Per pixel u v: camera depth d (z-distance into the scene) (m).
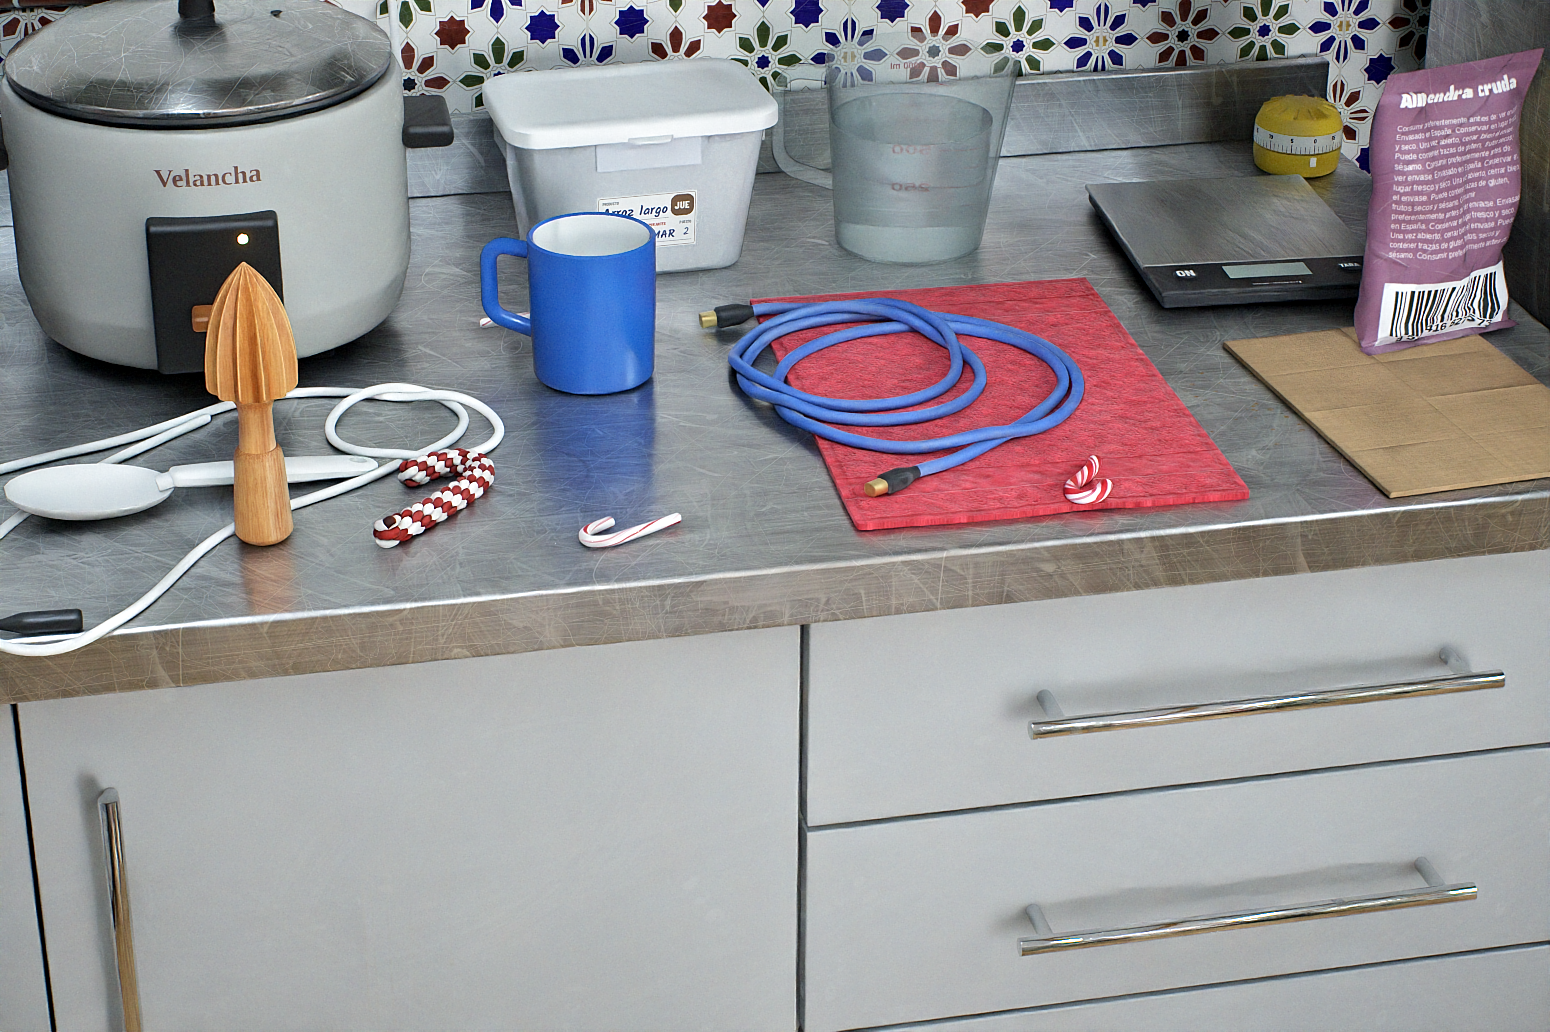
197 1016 1.783
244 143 1.828
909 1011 1.897
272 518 1.707
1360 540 1.778
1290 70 2.340
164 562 1.700
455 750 1.742
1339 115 2.277
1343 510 1.770
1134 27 2.321
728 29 2.250
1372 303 1.962
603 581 1.683
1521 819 1.937
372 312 1.944
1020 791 1.841
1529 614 1.867
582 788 1.772
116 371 1.941
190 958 1.764
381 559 1.705
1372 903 1.885
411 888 1.777
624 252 1.871
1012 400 1.896
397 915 1.783
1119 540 1.741
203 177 1.831
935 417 1.866
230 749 1.710
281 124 1.838
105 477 1.776
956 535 1.737
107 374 1.936
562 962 1.823
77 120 1.848
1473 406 1.894
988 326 1.990
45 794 1.696
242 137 1.827
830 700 1.783
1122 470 1.806
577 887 1.802
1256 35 2.347
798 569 1.704
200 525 1.742
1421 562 1.832
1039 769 1.837
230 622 1.641
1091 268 2.112
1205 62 2.347
